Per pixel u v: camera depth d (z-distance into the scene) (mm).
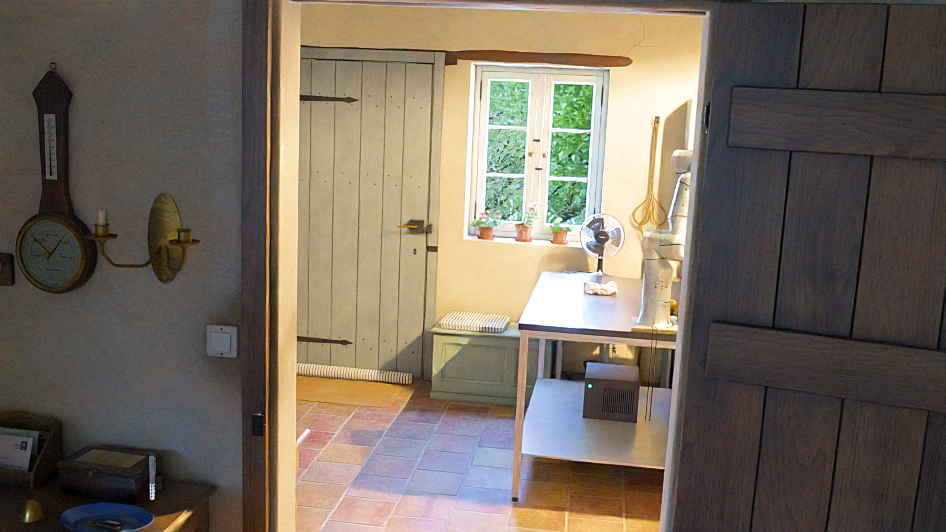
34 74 2248
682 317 2171
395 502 4186
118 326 2332
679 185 4019
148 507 2201
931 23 1782
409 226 5771
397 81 5694
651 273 4030
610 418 4731
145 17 2185
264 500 2325
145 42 2195
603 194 5679
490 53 5616
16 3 2223
